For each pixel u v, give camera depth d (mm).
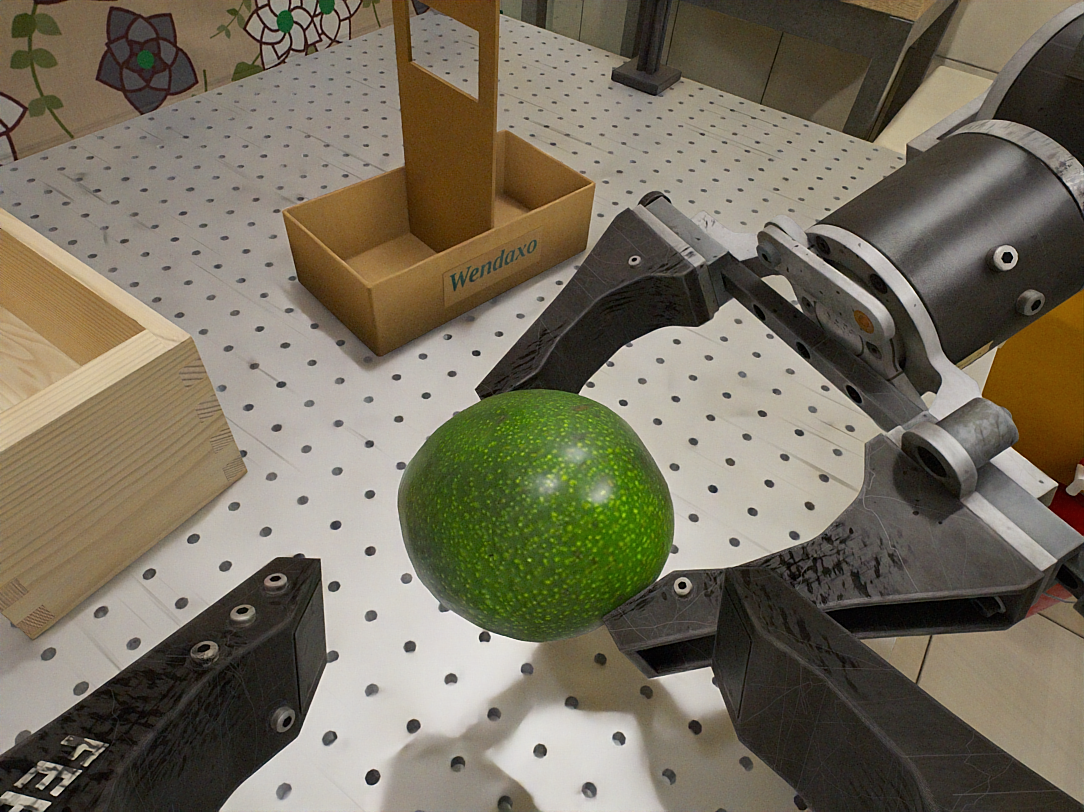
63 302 353
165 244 516
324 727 298
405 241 536
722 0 1059
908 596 136
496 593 155
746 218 602
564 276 526
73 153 591
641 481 156
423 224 523
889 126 1018
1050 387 1026
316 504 373
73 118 598
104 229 527
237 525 361
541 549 149
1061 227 165
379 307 423
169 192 562
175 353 304
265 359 443
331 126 657
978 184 169
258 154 613
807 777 117
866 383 175
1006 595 141
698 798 290
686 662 167
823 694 111
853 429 443
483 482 156
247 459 390
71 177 566
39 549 293
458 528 157
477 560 154
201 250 514
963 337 170
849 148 709
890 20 942
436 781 287
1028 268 167
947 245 166
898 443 155
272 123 653
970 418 141
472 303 487
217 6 655
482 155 427
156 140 616
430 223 514
